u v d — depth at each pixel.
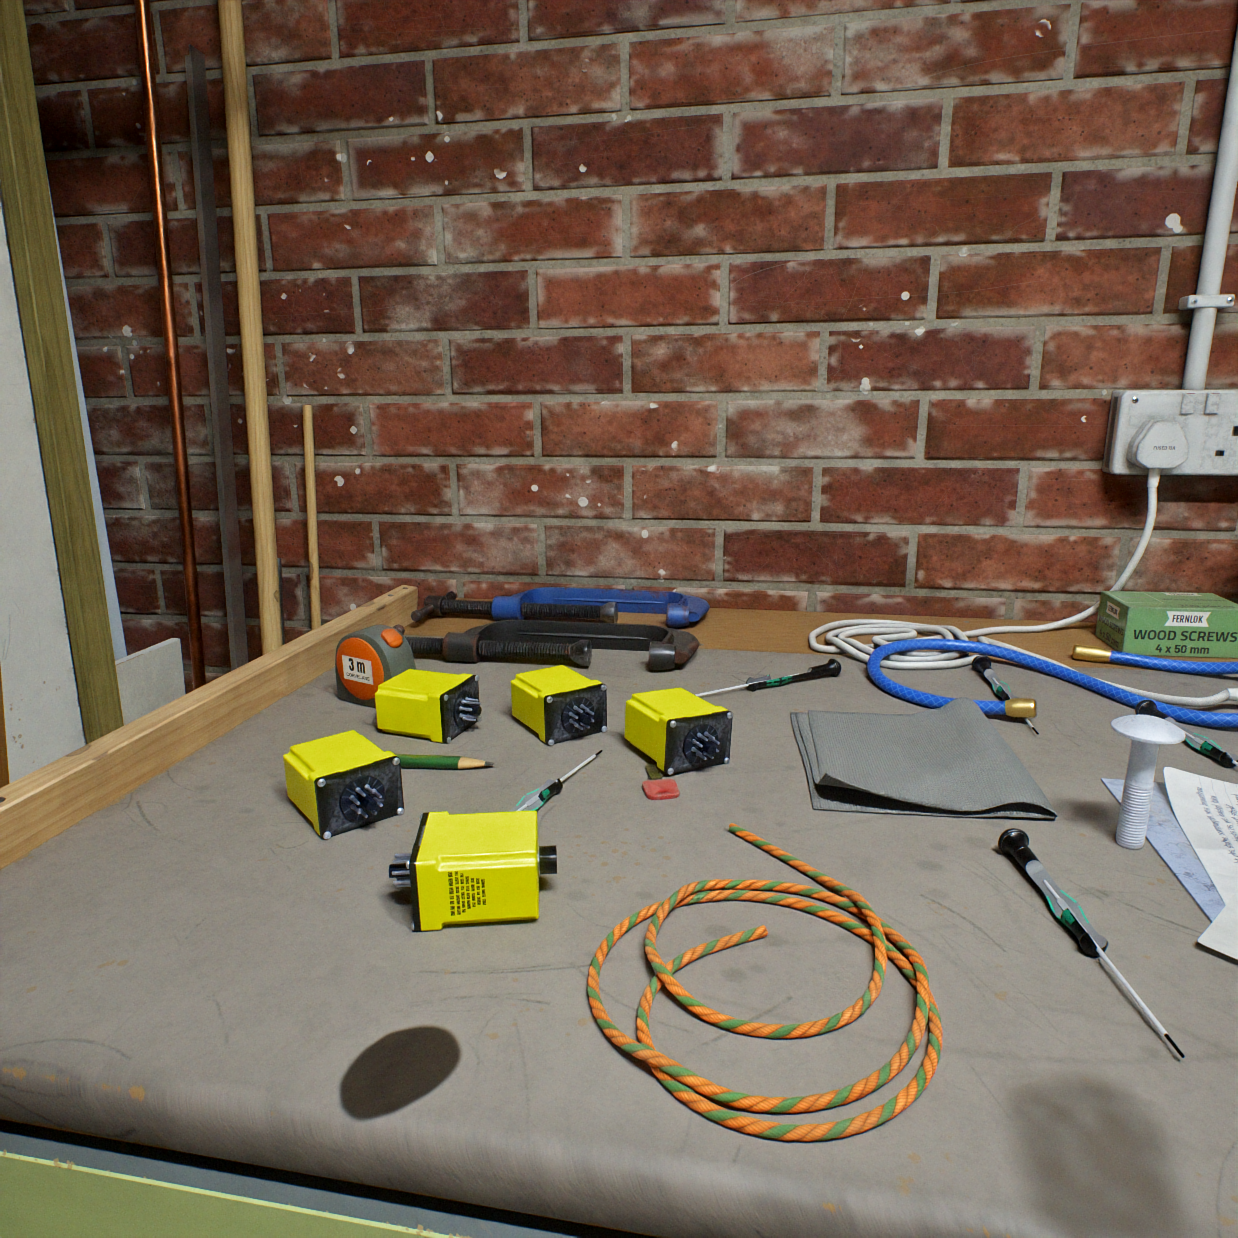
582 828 0.530
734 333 0.977
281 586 1.159
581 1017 0.371
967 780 0.562
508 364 1.034
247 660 1.136
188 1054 0.352
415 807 0.559
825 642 0.910
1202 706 0.701
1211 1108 0.321
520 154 0.971
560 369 1.024
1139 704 0.687
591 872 0.482
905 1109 0.322
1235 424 0.871
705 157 0.935
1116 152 0.862
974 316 0.925
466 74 0.960
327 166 1.016
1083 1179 0.292
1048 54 0.852
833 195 0.923
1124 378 0.912
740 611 1.039
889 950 0.405
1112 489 0.941
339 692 0.750
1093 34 0.840
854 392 0.970
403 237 1.019
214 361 1.048
